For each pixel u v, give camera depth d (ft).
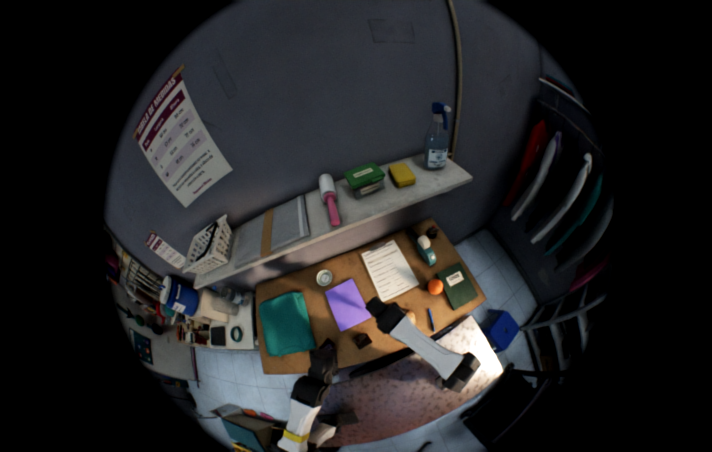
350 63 0.884
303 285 2.730
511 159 2.556
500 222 4.499
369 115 1.322
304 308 2.402
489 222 5.114
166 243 1.257
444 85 1.167
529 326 2.275
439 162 1.478
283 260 2.609
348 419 1.106
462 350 1.491
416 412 1.052
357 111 1.261
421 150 1.817
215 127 0.845
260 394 2.823
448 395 1.106
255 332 3.186
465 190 2.840
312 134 1.304
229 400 2.241
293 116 1.112
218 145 0.976
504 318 2.583
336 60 0.835
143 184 0.573
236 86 0.690
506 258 4.327
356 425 1.033
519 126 1.789
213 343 2.139
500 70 0.894
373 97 1.186
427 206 2.799
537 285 2.928
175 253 1.467
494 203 4.007
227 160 1.125
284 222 1.499
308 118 1.175
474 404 1.723
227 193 1.363
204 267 1.245
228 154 1.090
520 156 2.584
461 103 1.368
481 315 3.552
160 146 0.546
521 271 3.732
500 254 4.502
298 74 0.842
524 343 2.279
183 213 1.196
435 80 1.115
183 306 1.641
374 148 1.627
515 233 3.852
